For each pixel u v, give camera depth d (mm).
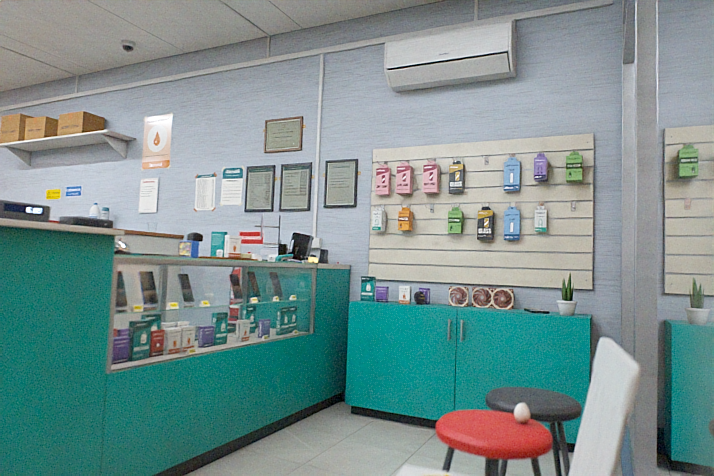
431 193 3296
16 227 1526
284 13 3653
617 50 2904
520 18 3137
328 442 2681
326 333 3251
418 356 2984
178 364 2117
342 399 3512
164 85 4502
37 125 4805
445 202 3270
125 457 1882
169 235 4121
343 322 3463
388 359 3065
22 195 5319
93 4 3613
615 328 2808
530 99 3100
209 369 2285
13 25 3985
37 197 5202
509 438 1343
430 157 3337
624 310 2755
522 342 2734
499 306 3018
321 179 3714
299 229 3767
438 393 2916
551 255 2965
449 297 3140
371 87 3588
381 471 2325
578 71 2989
